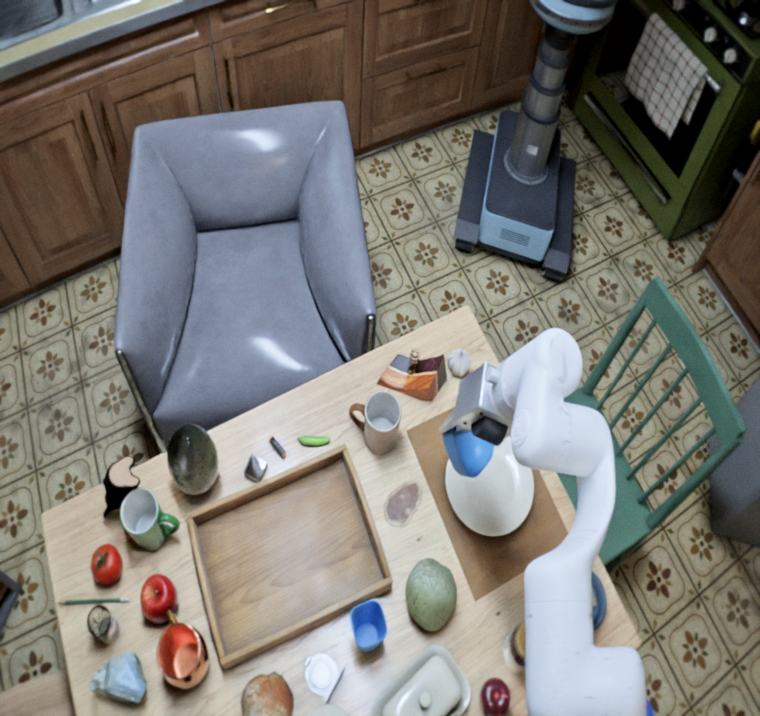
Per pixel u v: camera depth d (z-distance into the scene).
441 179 2.762
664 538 2.054
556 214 2.529
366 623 1.158
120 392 2.187
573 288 2.529
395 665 1.128
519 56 2.737
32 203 2.012
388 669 1.124
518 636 1.072
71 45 1.688
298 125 1.837
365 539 1.228
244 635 1.127
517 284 2.518
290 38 2.114
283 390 1.737
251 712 1.023
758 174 2.104
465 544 1.241
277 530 1.225
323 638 1.143
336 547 1.217
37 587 1.847
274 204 1.889
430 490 1.292
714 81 2.071
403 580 1.204
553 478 1.320
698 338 1.355
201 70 2.023
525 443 0.742
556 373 0.762
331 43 2.216
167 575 1.175
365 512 1.199
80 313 2.331
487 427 0.906
